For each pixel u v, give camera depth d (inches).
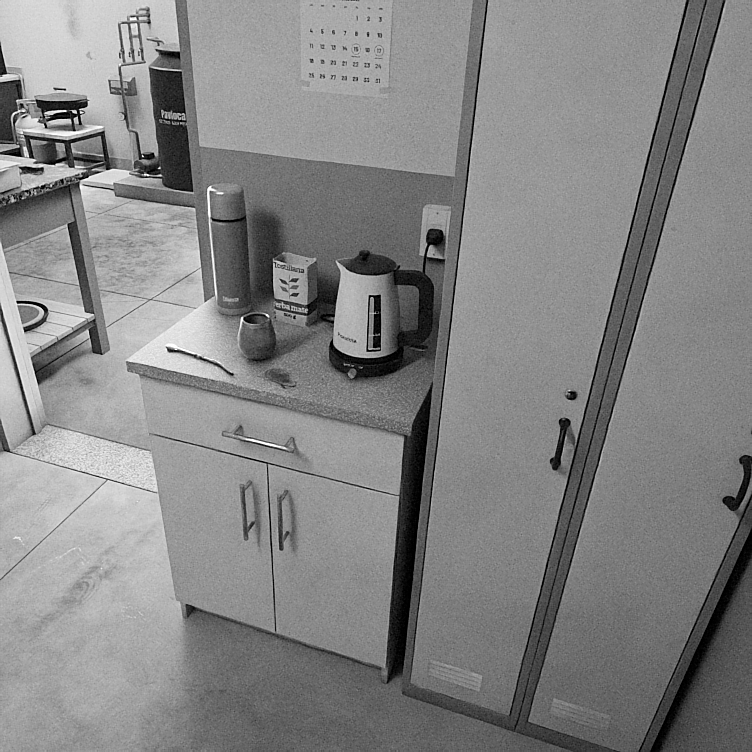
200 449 59.99
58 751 61.74
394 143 59.07
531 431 47.61
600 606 53.38
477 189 40.59
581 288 41.46
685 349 41.19
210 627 74.27
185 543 67.38
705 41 33.39
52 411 109.65
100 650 71.16
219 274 63.10
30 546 83.64
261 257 69.23
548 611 55.47
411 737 64.28
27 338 113.04
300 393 53.34
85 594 77.51
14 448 100.56
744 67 33.38
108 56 225.82
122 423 107.52
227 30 59.04
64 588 78.14
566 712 60.68
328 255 66.58
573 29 34.97
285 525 61.21
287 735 63.95
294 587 65.12
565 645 56.72
